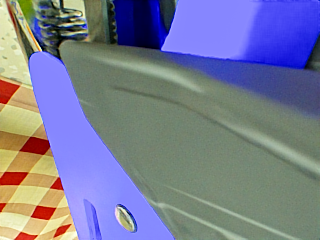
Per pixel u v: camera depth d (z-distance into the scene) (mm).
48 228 234
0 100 140
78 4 72
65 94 60
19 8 60
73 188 83
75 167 75
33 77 65
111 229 80
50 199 214
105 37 52
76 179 78
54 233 250
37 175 192
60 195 216
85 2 51
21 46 65
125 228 71
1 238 224
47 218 224
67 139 69
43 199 211
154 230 65
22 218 215
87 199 80
